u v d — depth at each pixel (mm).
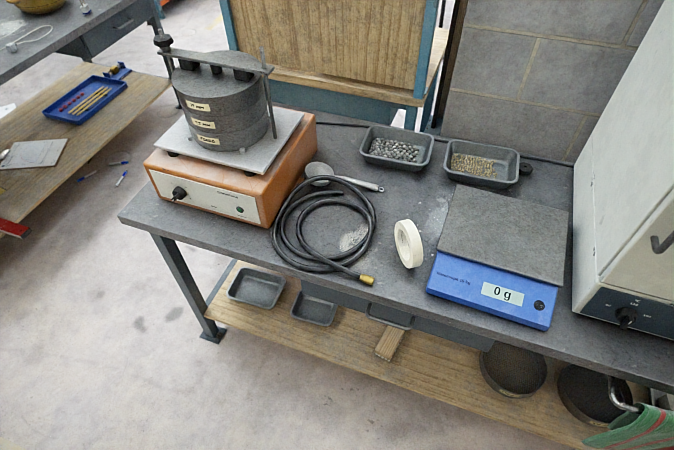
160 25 2411
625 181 806
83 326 1775
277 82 1484
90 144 2244
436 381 1402
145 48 3333
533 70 1205
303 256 1012
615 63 1118
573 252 995
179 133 1091
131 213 1127
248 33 1367
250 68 925
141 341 1727
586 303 867
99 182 2344
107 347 1712
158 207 1140
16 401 1579
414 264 941
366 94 1364
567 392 1359
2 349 1715
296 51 1353
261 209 1025
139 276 1934
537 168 1214
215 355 1683
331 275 989
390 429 1494
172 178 1057
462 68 1273
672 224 663
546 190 1156
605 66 1132
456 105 1369
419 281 974
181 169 1043
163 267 1964
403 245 1011
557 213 1007
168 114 2749
